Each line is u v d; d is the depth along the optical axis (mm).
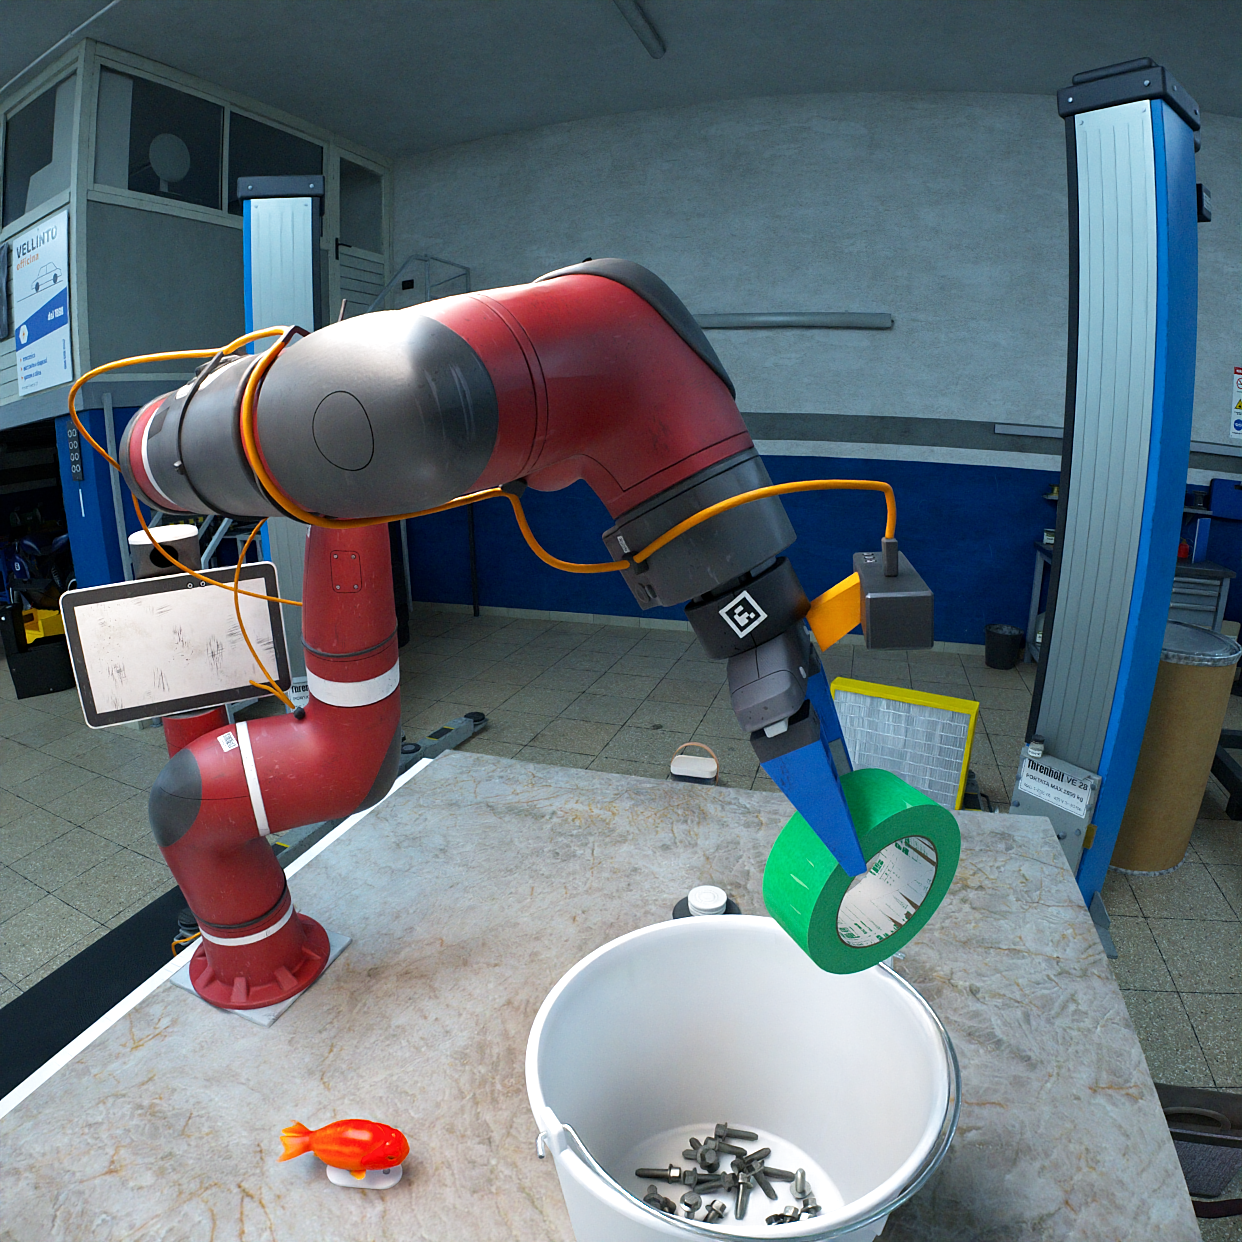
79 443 3327
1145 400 1607
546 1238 550
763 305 4832
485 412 255
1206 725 2158
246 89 3669
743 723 320
